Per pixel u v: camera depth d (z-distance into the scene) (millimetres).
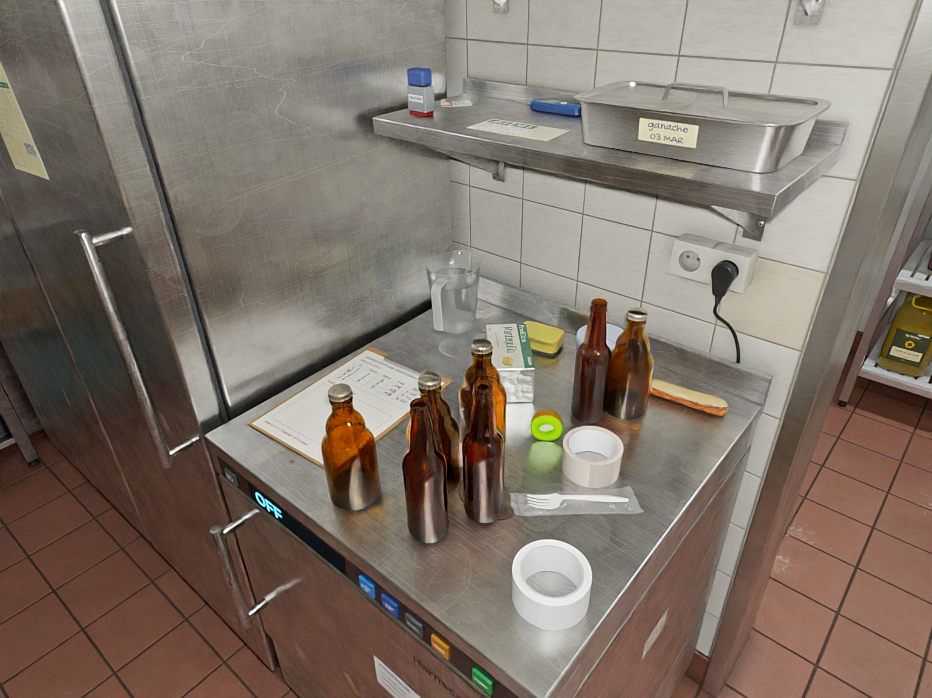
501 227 1441
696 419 1135
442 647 834
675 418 1138
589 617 810
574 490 995
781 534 1490
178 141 950
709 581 1377
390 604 889
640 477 1016
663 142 899
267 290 1158
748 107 884
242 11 959
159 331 1060
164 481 1468
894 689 1635
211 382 1135
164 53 896
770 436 1220
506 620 809
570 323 1381
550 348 1312
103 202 975
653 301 1262
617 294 1311
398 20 1181
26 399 2312
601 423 1131
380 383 1244
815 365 1090
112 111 871
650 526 932
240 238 1081
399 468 1047
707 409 1137
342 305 1313
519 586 794
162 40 889
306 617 1191
